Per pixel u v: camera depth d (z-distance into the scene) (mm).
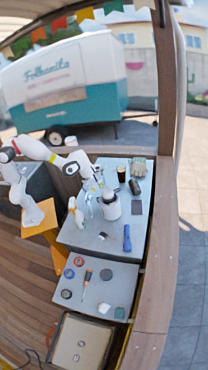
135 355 356
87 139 4037
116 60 2505
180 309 1141
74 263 807
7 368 422
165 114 1054
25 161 1763
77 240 852
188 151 3127
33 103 3163
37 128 3745
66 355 580
